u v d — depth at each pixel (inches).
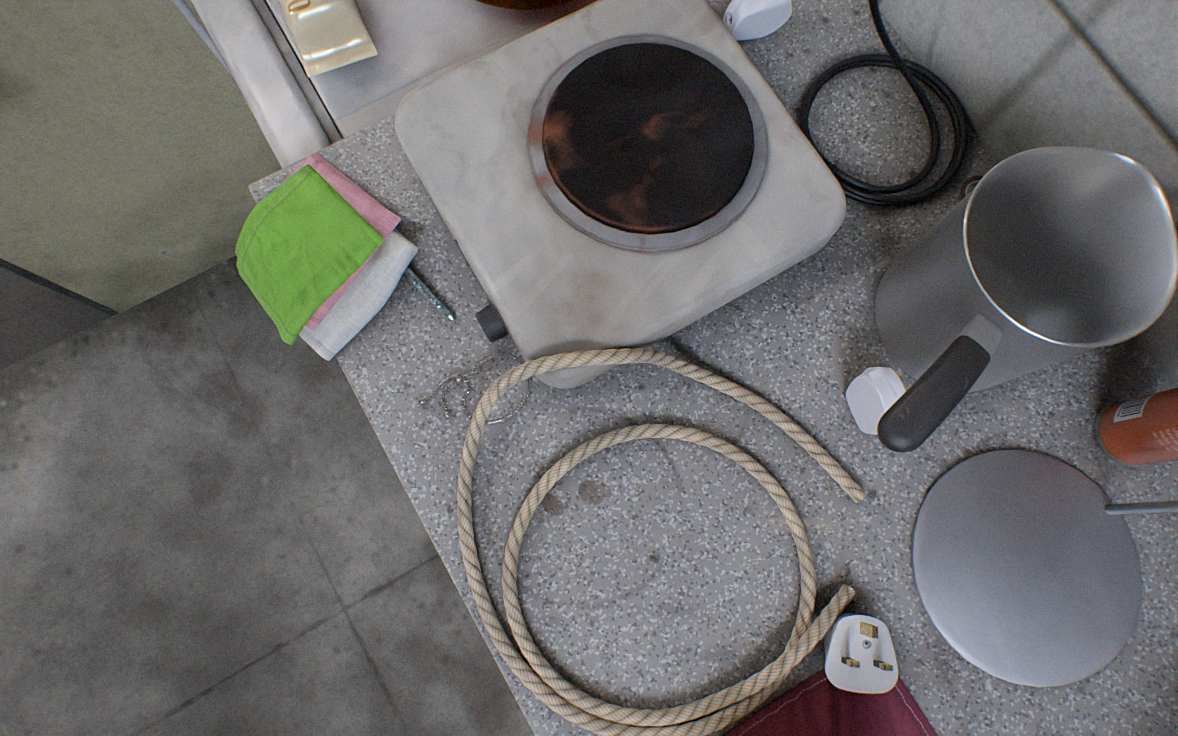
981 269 21.58
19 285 57.05
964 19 21.00
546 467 19.94
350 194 21.29
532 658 18.36
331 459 54.52
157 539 52.81
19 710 49.97
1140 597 19.36
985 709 18.76
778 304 21.23
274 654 51.18
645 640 18.95
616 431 19.85
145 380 55.55
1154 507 18.11
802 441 19.92
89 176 43.56
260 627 51.58
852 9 23.71
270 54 25.19
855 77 23.10
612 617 19.06
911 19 22.79
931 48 22.66
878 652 18.24
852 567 19.52
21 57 35.37
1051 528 19.67
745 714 18.30
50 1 33.82
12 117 37.82
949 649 19.09
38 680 50.43
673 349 20.82
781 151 19.85
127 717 50.00
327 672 51.00
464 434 20.09
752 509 19.82
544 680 18.32
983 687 18.89
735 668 18.84
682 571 19.38
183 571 52.34
